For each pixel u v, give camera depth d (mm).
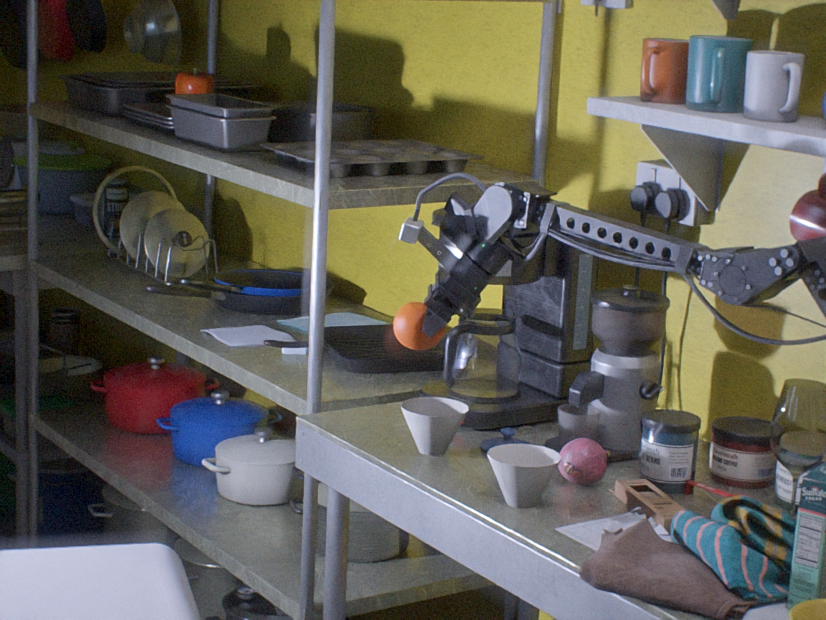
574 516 2397
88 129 3592
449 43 3300
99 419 4016
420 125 3410
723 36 2563
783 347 2620
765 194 2624
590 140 2967
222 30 4093
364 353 3215
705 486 2492
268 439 3542
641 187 2771
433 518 2492
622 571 2115
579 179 3002
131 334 4707
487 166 3189
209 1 4067
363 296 3652
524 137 3125
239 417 3700
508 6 3131
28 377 4024
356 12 3576
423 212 3428
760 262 2075
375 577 3134
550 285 2835
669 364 2845
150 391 3880
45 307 5241
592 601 2193
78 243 4159
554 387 2850
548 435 2773
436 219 2778
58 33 4692
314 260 2833
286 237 3916
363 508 3171
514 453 2470
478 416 2764
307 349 3203
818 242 2076
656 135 2615
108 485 4053
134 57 4531
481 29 3208
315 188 2808
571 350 2835
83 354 5015
